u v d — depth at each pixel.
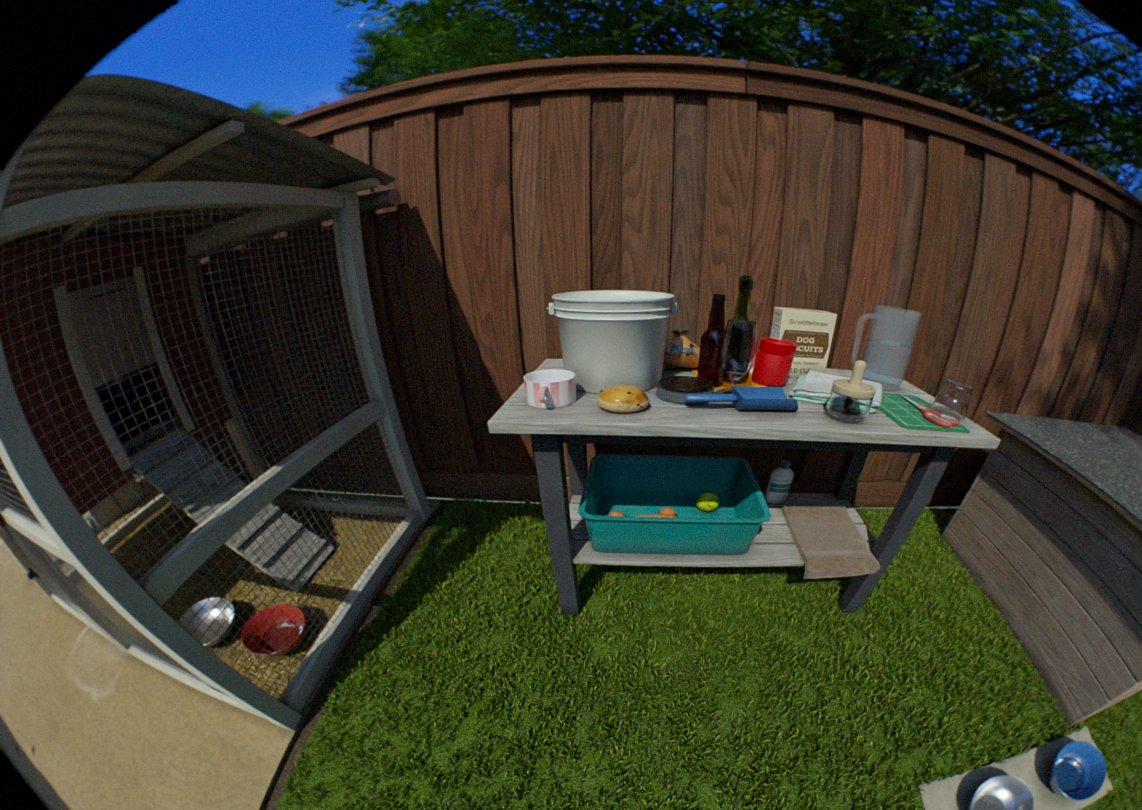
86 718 0.420
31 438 0.233
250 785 0.514
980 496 1.241
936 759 0.652
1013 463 1.085
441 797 0.621
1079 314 1.081
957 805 0.516
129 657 0.713
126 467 0.808
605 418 0.736
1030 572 0.957
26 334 0.377
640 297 0.917
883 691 0.867
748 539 0.997
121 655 0.705
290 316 1.254
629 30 1.486
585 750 0.769
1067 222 0.872
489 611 1.160
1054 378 1.263
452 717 0.823
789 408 0.763
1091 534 0.749
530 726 0.821
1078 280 0.987
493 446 1.584
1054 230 0.907
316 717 0.766
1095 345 1.128
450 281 1.202
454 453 1.591
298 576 1.161
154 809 0.299
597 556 1.039
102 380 0.693
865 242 1.052
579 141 0.919
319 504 1.566
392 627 1.047
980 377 1.302
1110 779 0.379
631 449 1.545
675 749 0.772
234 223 0.857
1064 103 1.089
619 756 0.756
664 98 0.827
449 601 1.184
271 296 1.185
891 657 0.969
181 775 0.448
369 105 0.781
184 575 0.530
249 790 0.500
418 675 0.927
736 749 0.757
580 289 1.201
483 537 1.482
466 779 0.673
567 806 0.633
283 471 0.831
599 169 0.985
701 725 0.831
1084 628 0.697
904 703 0.824
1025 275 1.026
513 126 0.894
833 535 1.100
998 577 1.095
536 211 1.066
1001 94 1.845
